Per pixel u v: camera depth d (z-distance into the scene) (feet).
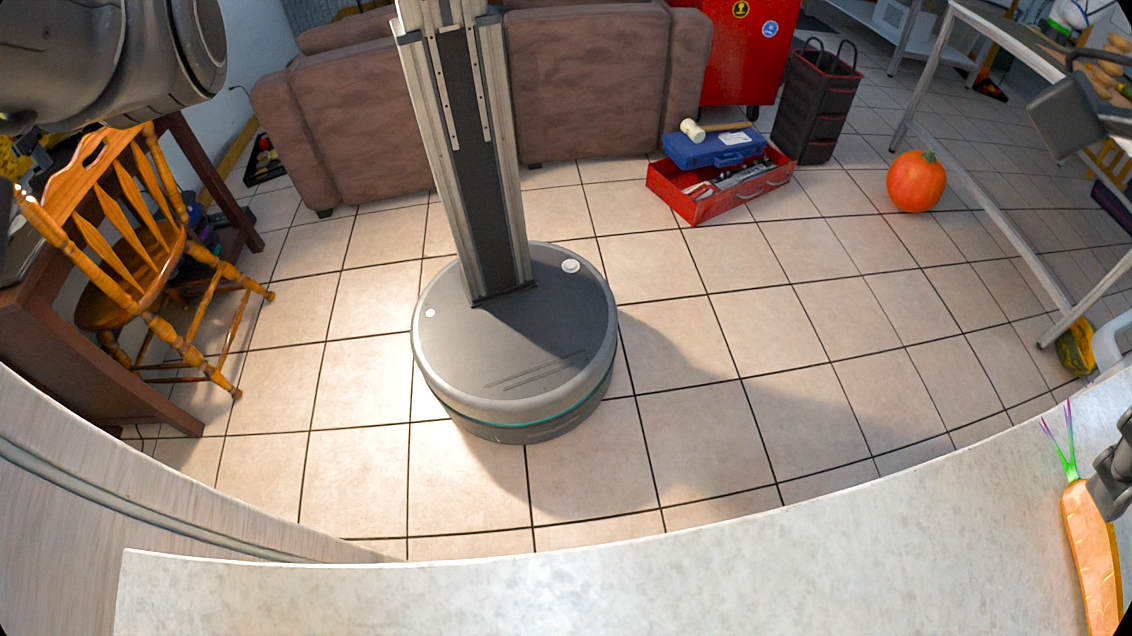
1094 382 0.955
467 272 3.287
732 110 6.996
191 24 0.551
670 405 3.904
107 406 3.187
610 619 0.547
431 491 3.516
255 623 0.528
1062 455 0.554
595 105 5.263
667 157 5.556
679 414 3.848
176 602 0.530
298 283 4.991
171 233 3.524
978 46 9.470
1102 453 0.329
